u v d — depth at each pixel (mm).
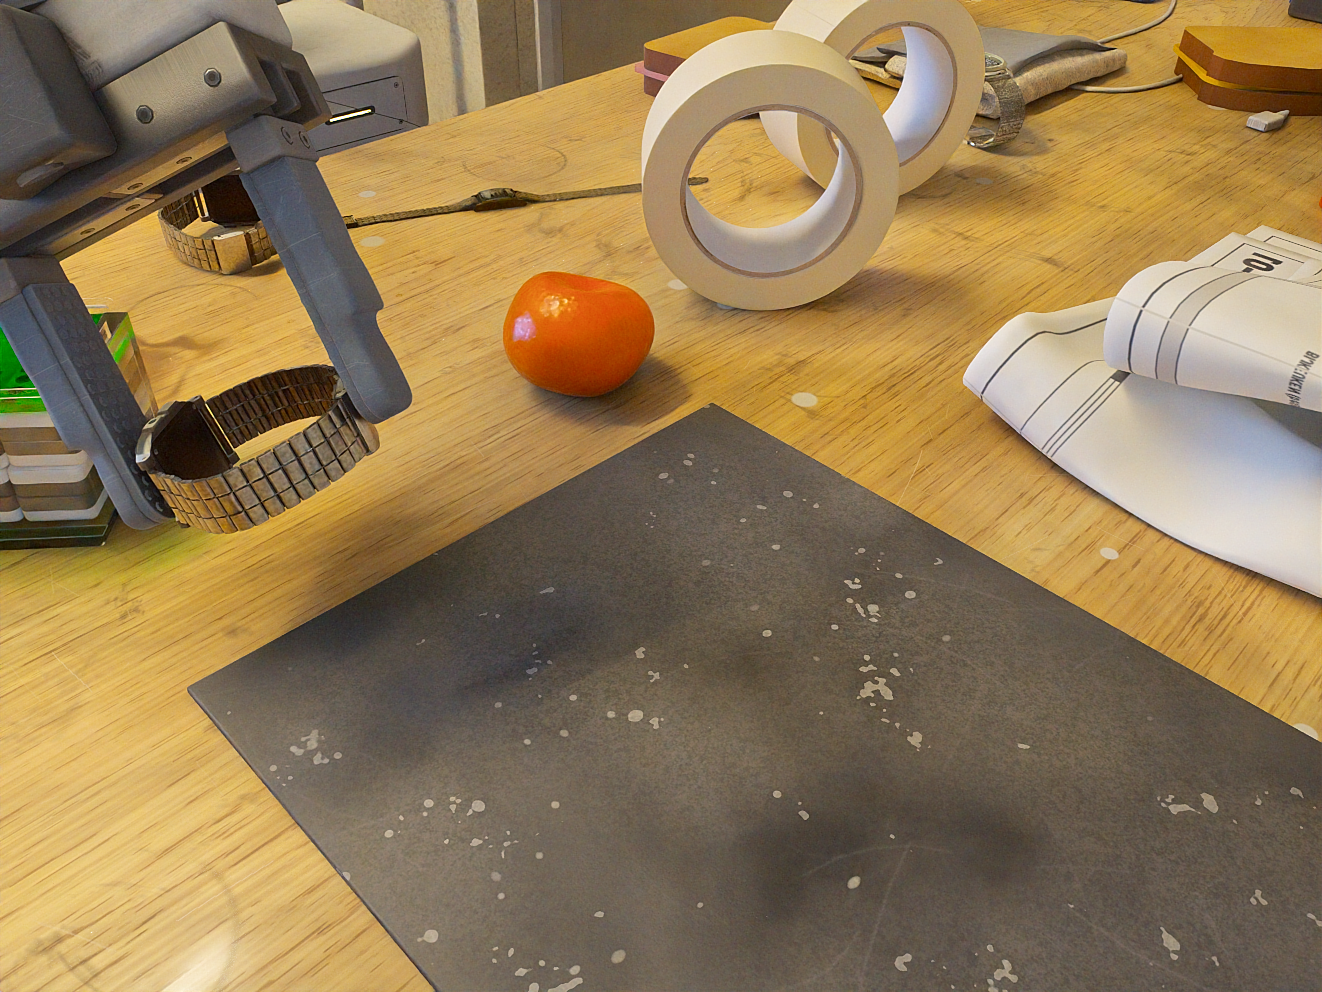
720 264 514
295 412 351
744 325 518
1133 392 414
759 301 526
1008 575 378
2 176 266
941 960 268
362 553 386
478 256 570
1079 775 312
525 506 404
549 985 261
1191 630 363
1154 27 927
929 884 284
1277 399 360
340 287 297
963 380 444
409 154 678
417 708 328
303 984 264
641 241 587
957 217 617
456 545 386
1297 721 333
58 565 379
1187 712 331
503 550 384
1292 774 313
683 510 403
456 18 1596
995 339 427
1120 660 347
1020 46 802
